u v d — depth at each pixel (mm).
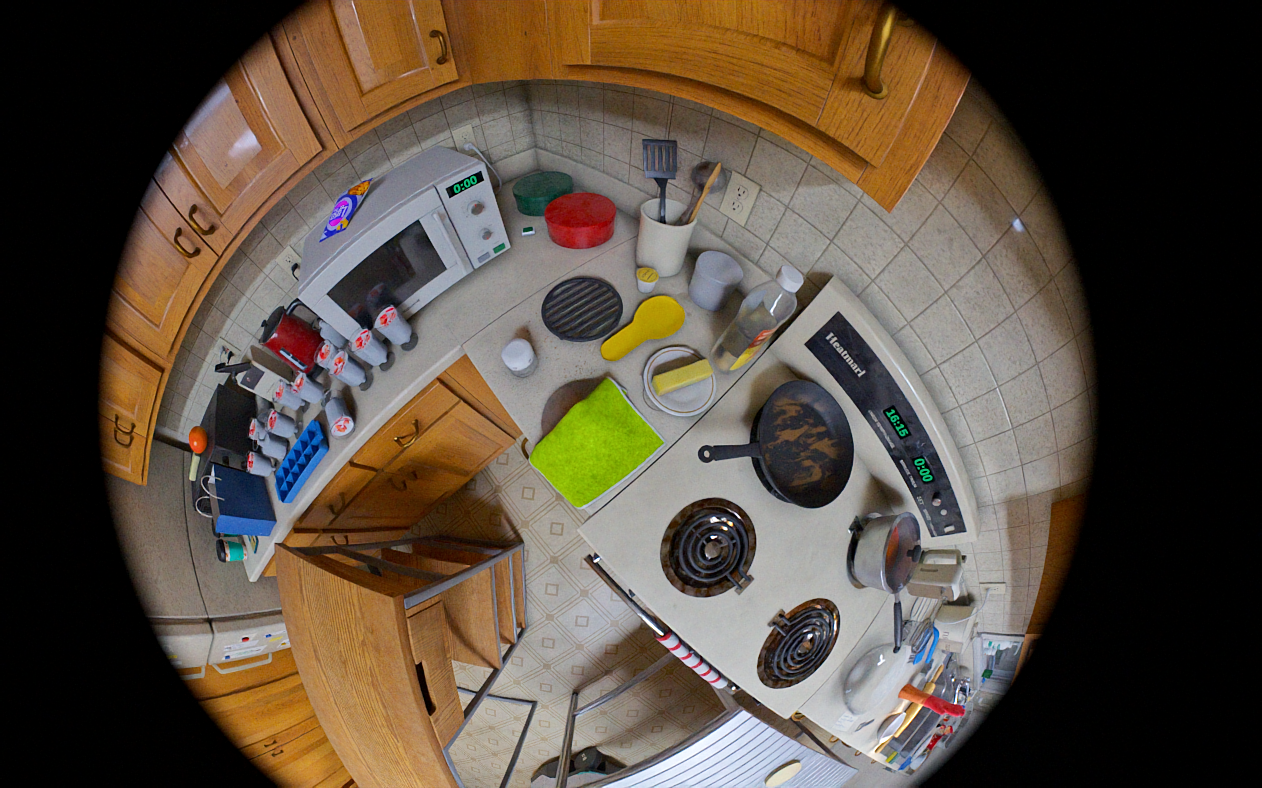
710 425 526
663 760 338
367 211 398
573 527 1302
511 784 604
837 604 379
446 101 435
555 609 1159
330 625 303
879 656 289
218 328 309
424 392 628
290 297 529
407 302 570
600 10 89
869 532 390
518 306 623
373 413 541
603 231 651
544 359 576
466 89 433
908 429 338
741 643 377
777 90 92
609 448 499
